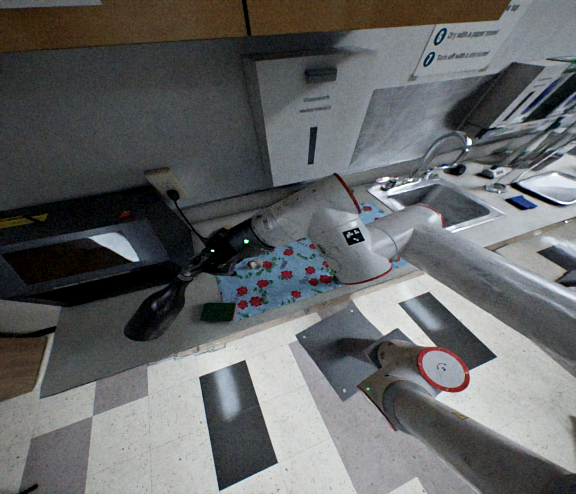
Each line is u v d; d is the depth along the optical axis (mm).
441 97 666
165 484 908
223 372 1181
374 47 474
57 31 166
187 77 413
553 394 1079
